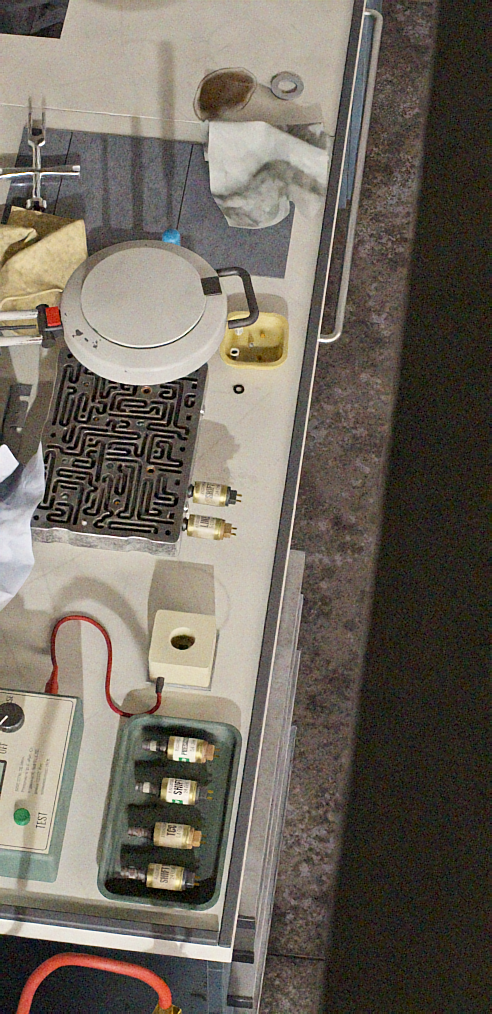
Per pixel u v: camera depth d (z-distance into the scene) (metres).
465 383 0.294
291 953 3.656
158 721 2.802
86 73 3.367
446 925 0.254
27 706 2.750
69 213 3.226
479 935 0.251
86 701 2.837
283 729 2.982
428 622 0.277
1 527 2.896
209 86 3.353
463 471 0.287
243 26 3.417
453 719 0.268
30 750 2.720
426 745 0.268
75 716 2.745
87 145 3.291
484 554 0.278
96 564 2.938
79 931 2.685
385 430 4.172
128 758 2.790
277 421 3.051
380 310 4.310
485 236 0.306
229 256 3.188
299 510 4.084
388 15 4.700
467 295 0.302
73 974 2.864
